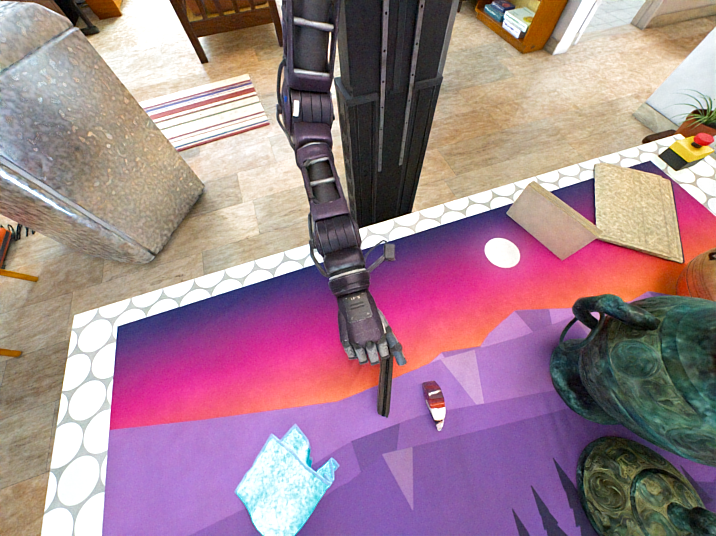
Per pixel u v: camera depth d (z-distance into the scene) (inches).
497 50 95.91
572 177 27.69
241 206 65.12
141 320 21.70
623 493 14.09
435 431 17.66
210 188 68.15
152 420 18.35
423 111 27.28
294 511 15.16
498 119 77.87
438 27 20.95
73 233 45.85
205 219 63.58
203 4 87.97
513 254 23.63
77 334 21.32
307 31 13.57
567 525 15.30
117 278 56.87
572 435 17.33
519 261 23.30
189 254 59.18
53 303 54.56
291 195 66.32
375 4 18.22
